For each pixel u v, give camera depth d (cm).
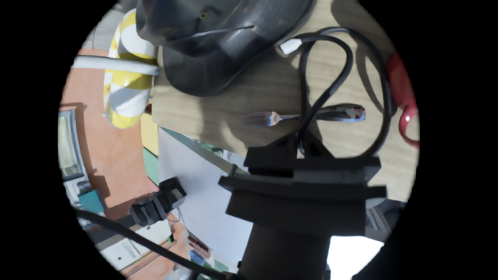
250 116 16.9
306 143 10.0
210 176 33.5
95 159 64.4
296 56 12.7
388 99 7.7
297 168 6.6
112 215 76.8
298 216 5.2
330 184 5.3
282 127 15.1
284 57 13.4
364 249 14.4
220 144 20.2
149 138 89.6
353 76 9.9
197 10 9.3
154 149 87.3
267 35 13.2
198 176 36.2
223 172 30.9
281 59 13.6
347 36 9.0
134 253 76.8
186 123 23.6
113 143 78.4
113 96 23.6
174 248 167.5
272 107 15.3
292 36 12.3
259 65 15.1
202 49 16.3
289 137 10.5
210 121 20.5
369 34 7.3
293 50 12.2
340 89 11.0
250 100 16.6
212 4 9.3
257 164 8.0
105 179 73.2
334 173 5.5
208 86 18.6
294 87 13.6
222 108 18.9
